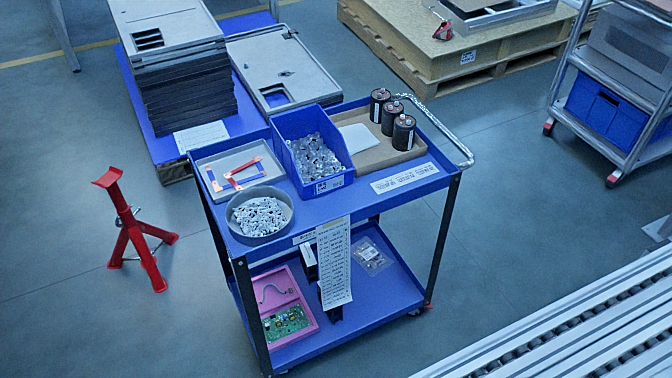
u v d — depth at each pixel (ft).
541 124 8.905
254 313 4.344
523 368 3.397
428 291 5.717
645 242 7.053
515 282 6.608
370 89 9.701
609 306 3.740
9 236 7.225
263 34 9.801
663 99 6.506
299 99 8.295
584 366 3.402
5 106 9.405
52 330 6.183
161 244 7.008
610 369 3.407
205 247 7.054
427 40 9.069
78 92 9.705
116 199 5.851
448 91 9.531
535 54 10.419
